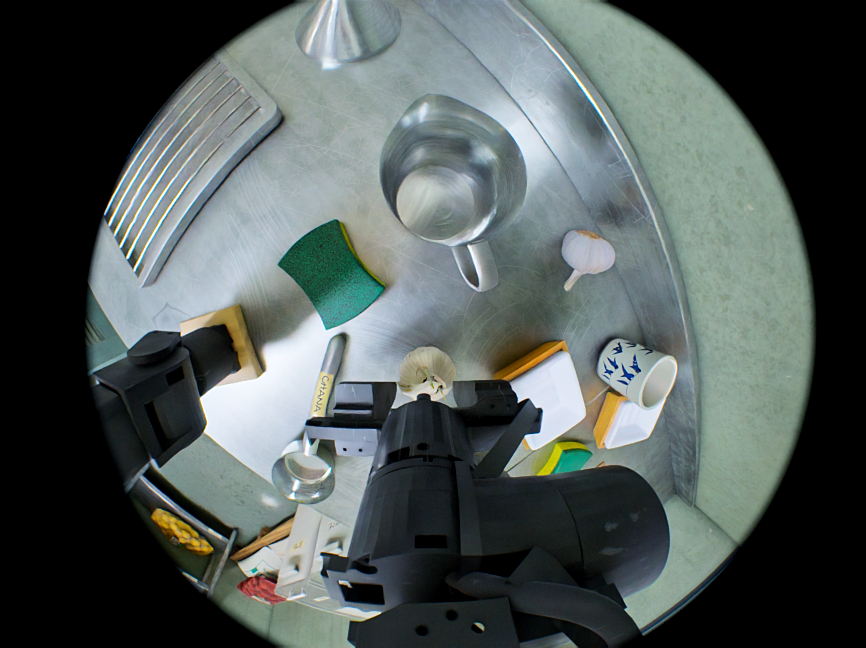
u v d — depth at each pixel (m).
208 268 0.202
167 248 0.172
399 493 0.076
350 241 0.230
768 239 0.106
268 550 1.207
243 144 0.162
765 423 0.182
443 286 0.262
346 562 0.055
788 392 0.135
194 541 0.936
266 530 1.311
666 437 0.463
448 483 0.083
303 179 0.203
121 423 0.070
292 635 0.855
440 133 0.169
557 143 0.224
